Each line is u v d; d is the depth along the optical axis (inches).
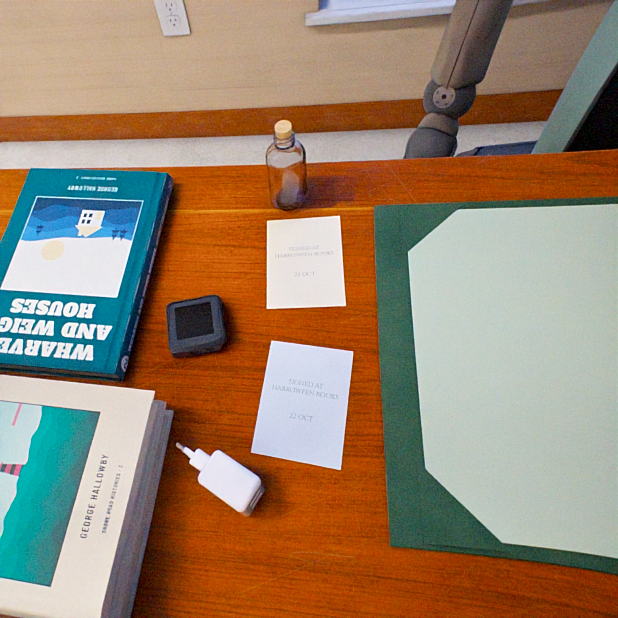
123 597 15.70
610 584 15.18
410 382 18.25
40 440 17.02
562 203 20.50
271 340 19.85
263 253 21.66
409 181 22.16
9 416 17.56
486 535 15.87
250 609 16.05
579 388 17.37
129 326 20.10
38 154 68.62
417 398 17.98
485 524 16.02
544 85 55.35
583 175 21.04
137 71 58.53
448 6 48.23
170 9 51.67
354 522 16.67
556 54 52.37
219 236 22.39
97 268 21.40
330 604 15.80
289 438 18.09
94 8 52.62
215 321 19.80
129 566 16.01
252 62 56.00
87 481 16.19
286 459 17.82
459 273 19.79
